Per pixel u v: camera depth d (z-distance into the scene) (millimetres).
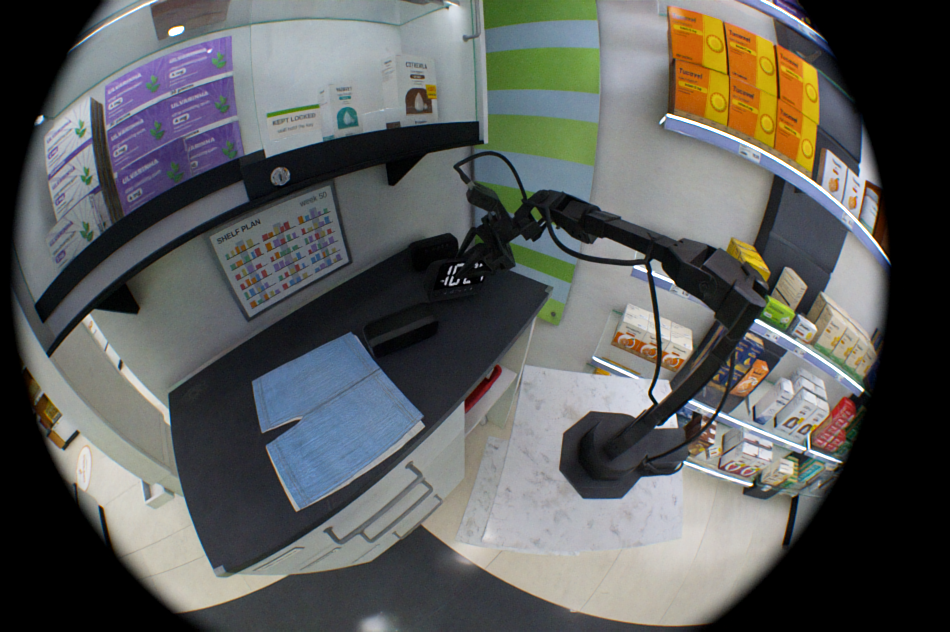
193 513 122
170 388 309
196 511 129
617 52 401
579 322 891
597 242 718
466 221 1007
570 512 292
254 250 441
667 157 460
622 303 735
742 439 331
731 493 364
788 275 219
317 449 288
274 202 445
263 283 478
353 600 348
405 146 374
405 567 533
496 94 680
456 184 884
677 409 247
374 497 304
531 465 391
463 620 301
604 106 512
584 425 437
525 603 346
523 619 272
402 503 420
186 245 319
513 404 1214
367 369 421
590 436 371
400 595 408
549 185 725
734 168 326
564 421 462
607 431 356
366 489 261
